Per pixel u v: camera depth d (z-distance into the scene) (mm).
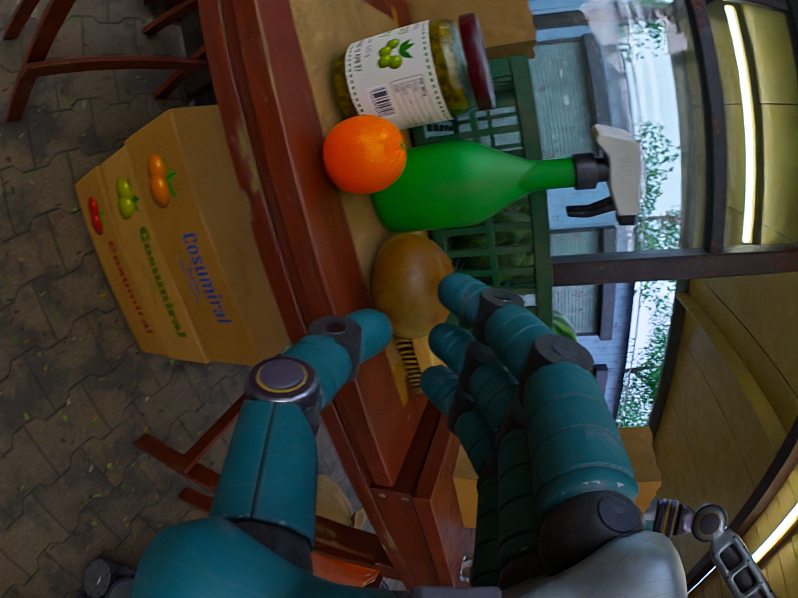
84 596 428
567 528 69
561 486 81
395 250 283
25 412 495
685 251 708
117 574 509
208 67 893
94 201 638
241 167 241
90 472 623
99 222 662
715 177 597
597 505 69
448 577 409
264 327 653
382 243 345
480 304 187
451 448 409
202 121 515
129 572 573
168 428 883
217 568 51
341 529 579
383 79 240
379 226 341
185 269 600
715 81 508
